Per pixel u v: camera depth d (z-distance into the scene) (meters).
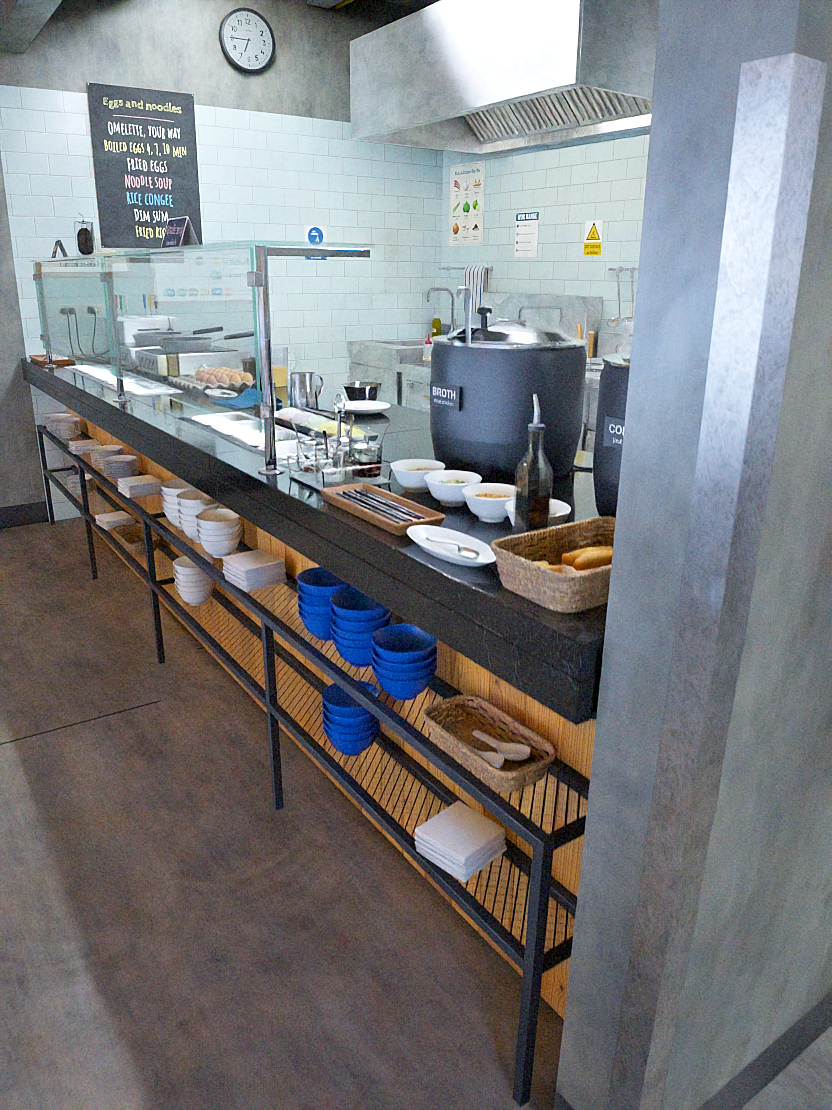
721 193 0.723
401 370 4.641
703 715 0.848
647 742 0.926
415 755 1.729
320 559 1.501
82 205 4.054
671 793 0.906
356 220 4.939
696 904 0.965
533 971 1.202
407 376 4.671
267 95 4.418
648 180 0.786
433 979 1.555
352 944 1.637
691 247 0.760
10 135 3.783
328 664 1.635
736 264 0.722
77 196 4.028
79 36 3.823
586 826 1.044
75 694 2.601
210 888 1.783
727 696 0.862
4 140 3.775
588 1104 1.149
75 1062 1.366
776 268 0.703
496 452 1.629
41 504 4.357
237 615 2.464
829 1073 1.355
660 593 0.871
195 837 1.947
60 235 4.036
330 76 4.587
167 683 2.682
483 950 1.626
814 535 0.877
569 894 1.352
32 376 3.869
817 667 0.974
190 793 2.113
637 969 1.006
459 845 1.400
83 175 4.016
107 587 3.492
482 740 1.362
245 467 1.788
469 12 3.321
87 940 1.630
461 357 1.600
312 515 1.496
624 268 4.033
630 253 4.059
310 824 2.002
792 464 0.811
